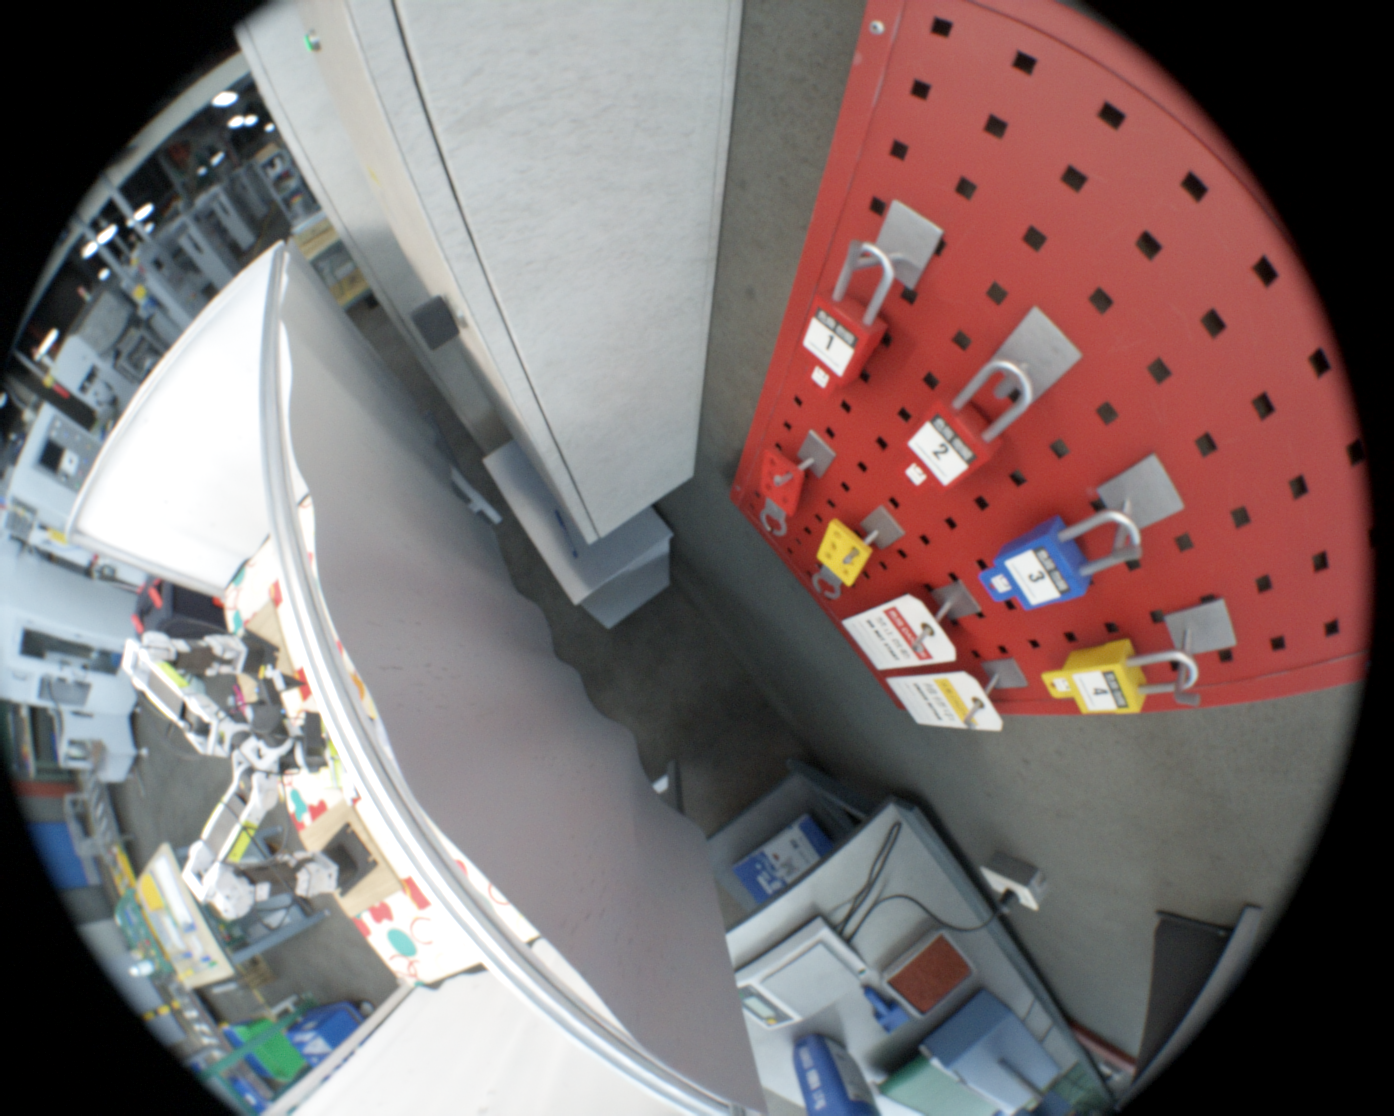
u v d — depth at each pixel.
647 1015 0.149
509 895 0.151
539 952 0.557
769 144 0.171
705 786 1.411
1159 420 0.087
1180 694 0.087
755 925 0.611
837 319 0.188
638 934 0.230
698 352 0.409
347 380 0.457
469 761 0.236
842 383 0.219
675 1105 0.101
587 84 0.112
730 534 0.738
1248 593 0.061
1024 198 0.082
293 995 0.797
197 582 0.671
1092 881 0.245
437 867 0.151
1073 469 0.146
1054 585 0.157
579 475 0.470
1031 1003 0.441
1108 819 0.211
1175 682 0.095
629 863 0.317
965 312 0.151
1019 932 0.506
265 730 0.396
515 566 1.637
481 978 0.537
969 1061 0.317
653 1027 0.142
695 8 0.079
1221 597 0.078
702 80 0.132
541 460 0.417
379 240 0.536
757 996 0.516
